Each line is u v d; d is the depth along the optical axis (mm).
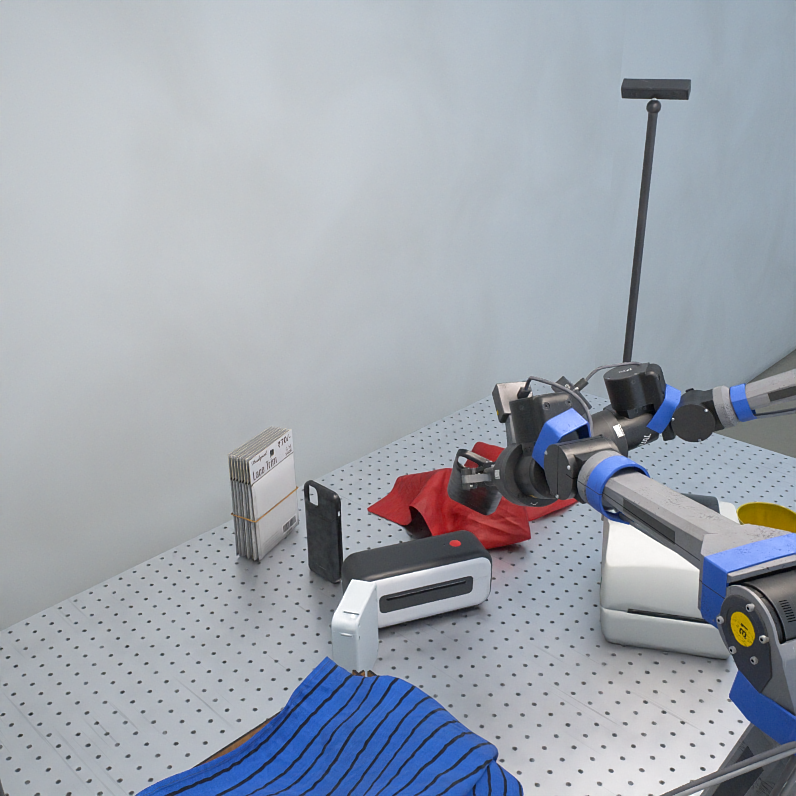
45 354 1375
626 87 1608
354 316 1872
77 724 1063
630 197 2612
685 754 1007
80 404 1445
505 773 863
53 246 1336
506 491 948
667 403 1138
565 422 856
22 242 1299
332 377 1874
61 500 1469
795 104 3359
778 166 3407
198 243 1528
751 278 3527
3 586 1434
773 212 3504
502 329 2304
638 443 1164
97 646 1196
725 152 3015
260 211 1608
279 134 1591
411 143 1853
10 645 1200
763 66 3048
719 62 2794
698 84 2731
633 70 2426
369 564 1198
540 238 2317
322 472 1936
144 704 1093
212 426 1666
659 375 1136
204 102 1459
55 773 994
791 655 548
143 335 1497
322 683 949
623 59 2372
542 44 2091
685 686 1109
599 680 1121
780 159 3402
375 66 1717
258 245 1627
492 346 2291
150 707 1088
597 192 2465
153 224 1452
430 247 1994
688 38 2603
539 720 1059
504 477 938
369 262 1860
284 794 856
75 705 1093
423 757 847
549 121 2199
